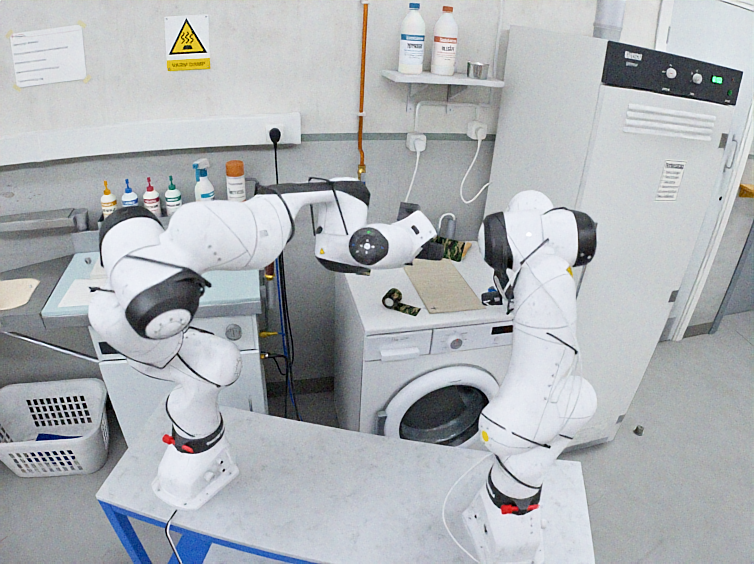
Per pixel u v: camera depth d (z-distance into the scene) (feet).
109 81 4.990
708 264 8.633
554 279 2.531
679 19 6.009
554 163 4.991
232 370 3.097
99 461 6.172
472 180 6.659
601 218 4.772
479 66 5.253
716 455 6.787
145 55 4.953
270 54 5.281
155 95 5.206
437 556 3.151
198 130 5.342
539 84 5.077
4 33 4.380
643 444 7.101
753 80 6.792
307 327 7.293
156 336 2.190
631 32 5.981
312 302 7.091
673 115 4.336
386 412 5.419
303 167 6.058
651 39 6.085
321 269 6.849
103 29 4.685
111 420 7.085
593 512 6.040
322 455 3.915
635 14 5.851
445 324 5.035
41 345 4.894
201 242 2.211
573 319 2.611
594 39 4.059
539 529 3.092
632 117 4.254
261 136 5.547
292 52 5.324
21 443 5.402
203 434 3.403
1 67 4.550
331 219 3.052
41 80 4.753
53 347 4.951
